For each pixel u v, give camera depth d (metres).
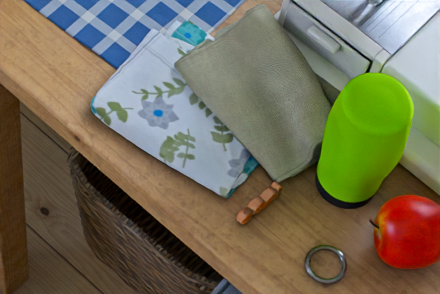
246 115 1.113
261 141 1.105
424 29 1.115
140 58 1.145
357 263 1.075
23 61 1.144
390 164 1.028
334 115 1.017
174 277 1.646
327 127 1.052
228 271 1.068
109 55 1.157
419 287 1.069
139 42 1.170
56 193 1.920
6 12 1.171
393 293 1.063
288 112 1.120
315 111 1.105
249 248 1.070
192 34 1.175
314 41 1.132
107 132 1.115
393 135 0.991
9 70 1.137
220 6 1.203
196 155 1.096
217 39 1.148
